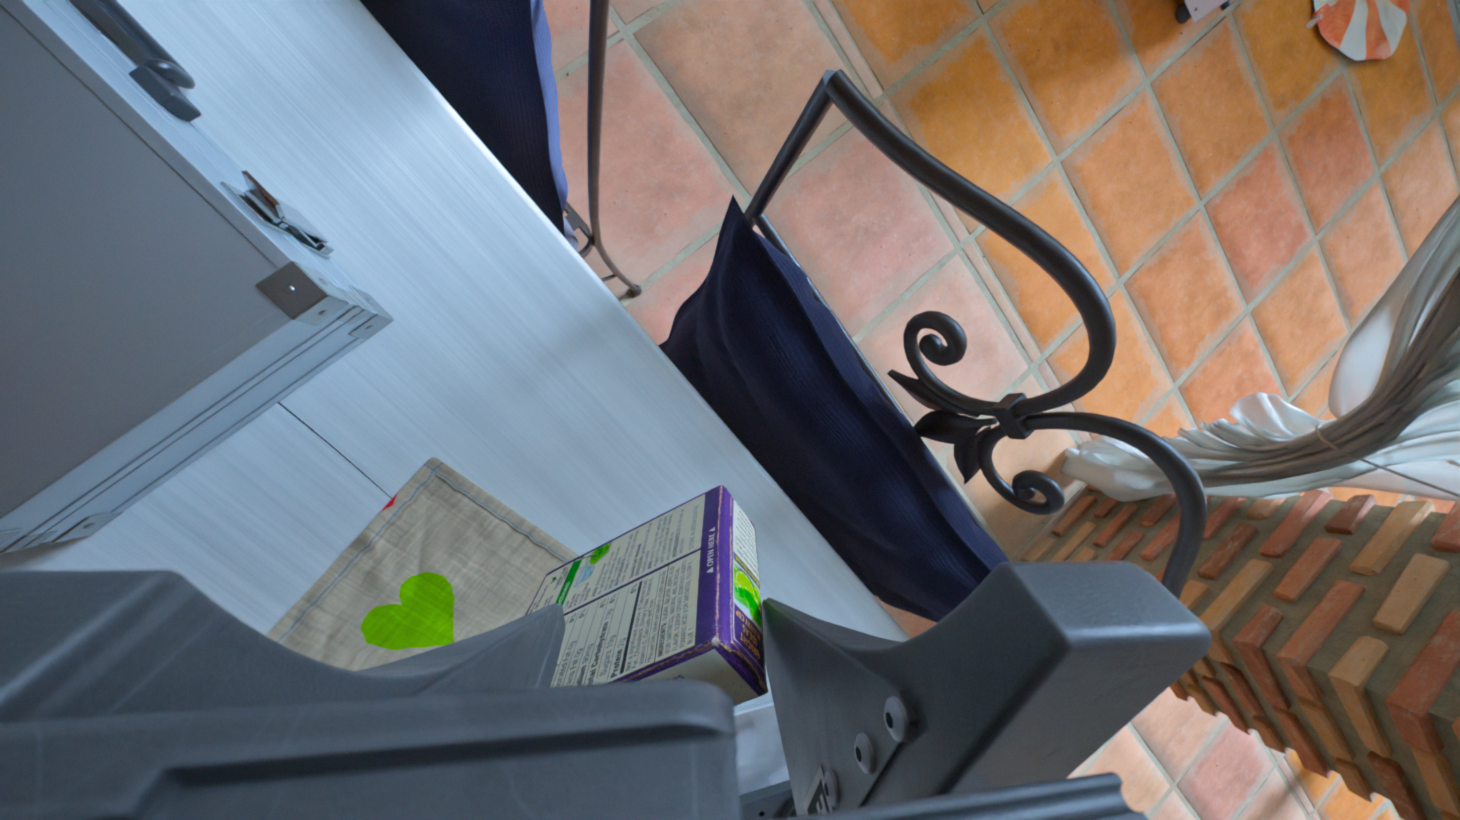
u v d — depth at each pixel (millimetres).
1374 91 1678
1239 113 1508
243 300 234
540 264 326
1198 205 1501
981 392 1341
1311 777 2000
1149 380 1514
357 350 302
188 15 265
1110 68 1352
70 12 240
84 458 223
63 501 237
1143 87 1394
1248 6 1474
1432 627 758
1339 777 2064
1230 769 1838
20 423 217
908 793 67
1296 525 995
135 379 226
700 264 1089
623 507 358
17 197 209
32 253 212
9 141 207
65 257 215
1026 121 1293
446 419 319
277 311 238
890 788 72
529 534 340
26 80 206
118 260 220
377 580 317
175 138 232
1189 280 1520
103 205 217
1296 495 1060
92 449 224
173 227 225
